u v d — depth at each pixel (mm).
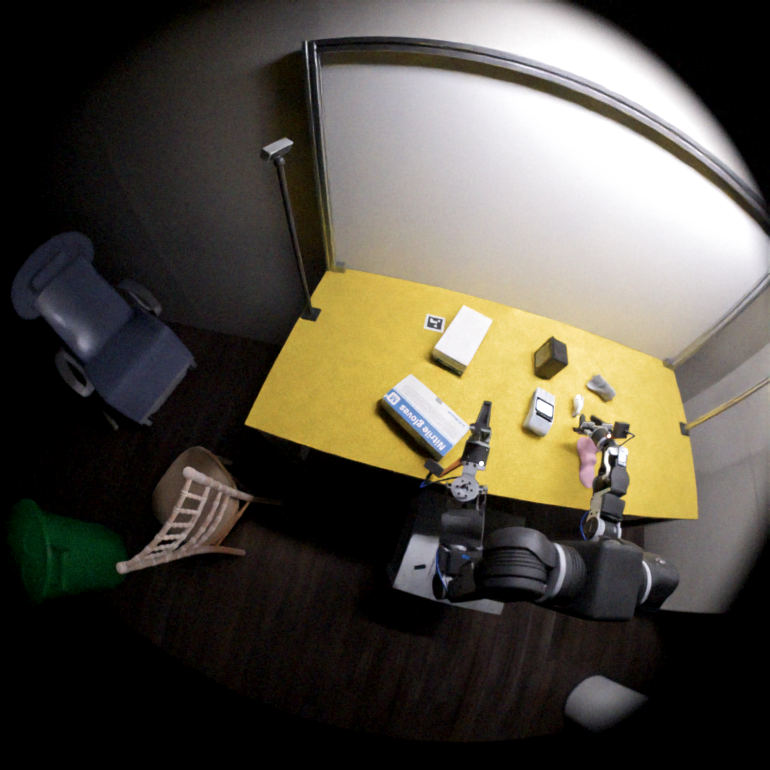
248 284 1451
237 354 1907
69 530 794
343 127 657
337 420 824
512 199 717
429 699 878
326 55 468
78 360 1605
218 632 1018
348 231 999
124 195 985
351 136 679
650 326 871
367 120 627
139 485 1390
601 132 444
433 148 659
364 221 944
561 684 835
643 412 843
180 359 1594
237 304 1641
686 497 655
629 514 656
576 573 285
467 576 402
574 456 767
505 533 346
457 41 400
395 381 894
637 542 1234
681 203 466
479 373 916
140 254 1387
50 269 916
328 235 991
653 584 254
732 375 860
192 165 844
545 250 820
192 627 1007
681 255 587
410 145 668
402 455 775
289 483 1481
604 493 526
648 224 578
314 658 1000
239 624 1060
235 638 1014
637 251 667
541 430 771
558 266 850
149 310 1534
